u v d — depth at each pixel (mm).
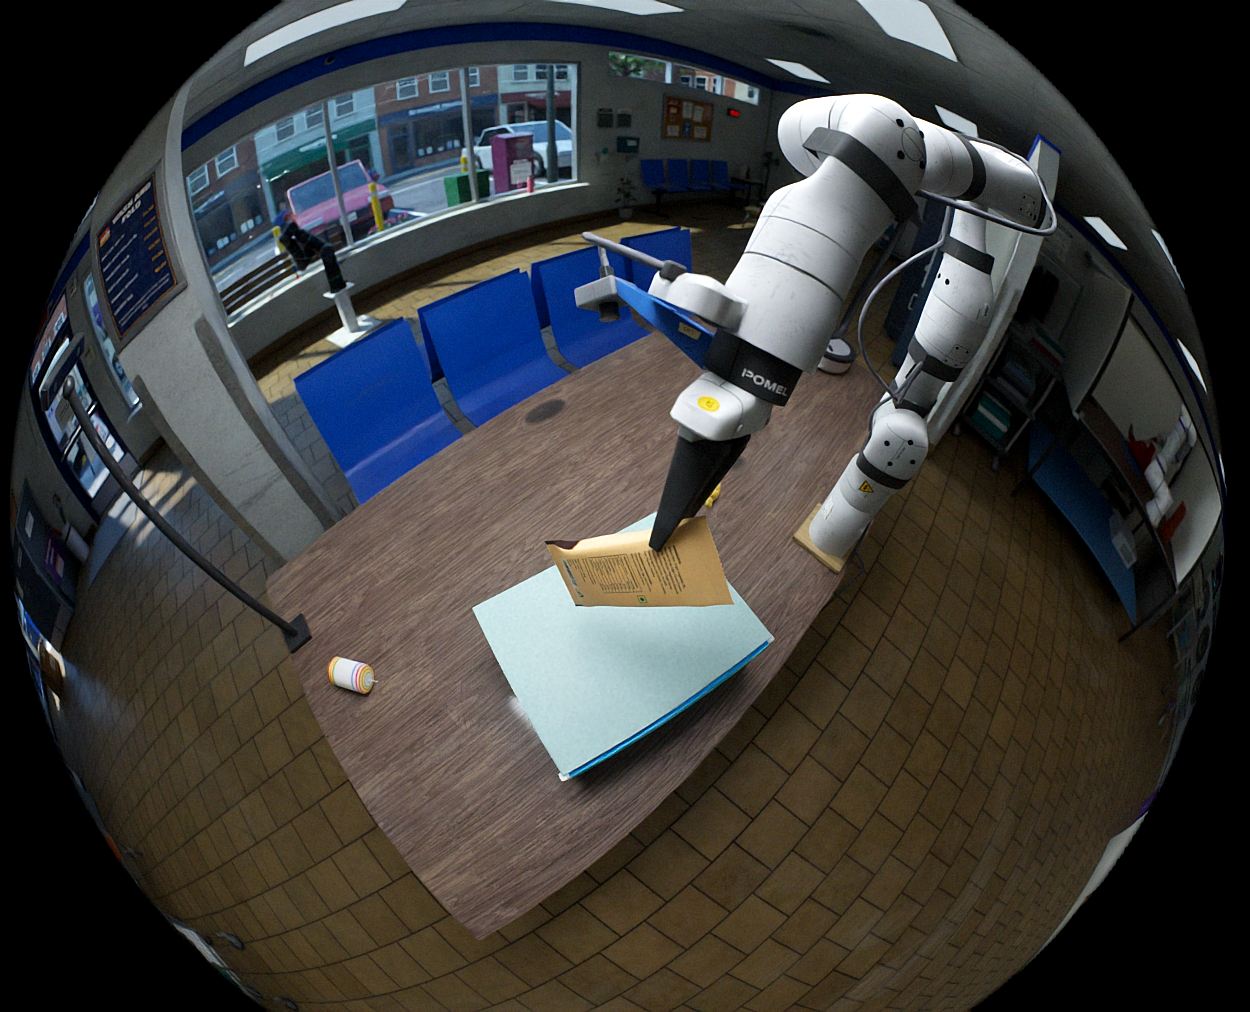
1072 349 1430
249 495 953
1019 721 1083
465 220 3390
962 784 985
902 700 1251
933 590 1533
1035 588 1499
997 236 1012
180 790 709
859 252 175
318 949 499
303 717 1142
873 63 1461
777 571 716
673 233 1769
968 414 2061
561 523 767
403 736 523
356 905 724
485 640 630
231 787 859
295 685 1212
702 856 977
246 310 2276
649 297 259
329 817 928
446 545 731
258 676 1198
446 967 634
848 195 150
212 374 661
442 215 3175
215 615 1317
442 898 370
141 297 330
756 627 498
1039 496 1933
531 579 532
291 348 2741
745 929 788
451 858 416
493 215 3565
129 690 875
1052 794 758
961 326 328
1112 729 766
